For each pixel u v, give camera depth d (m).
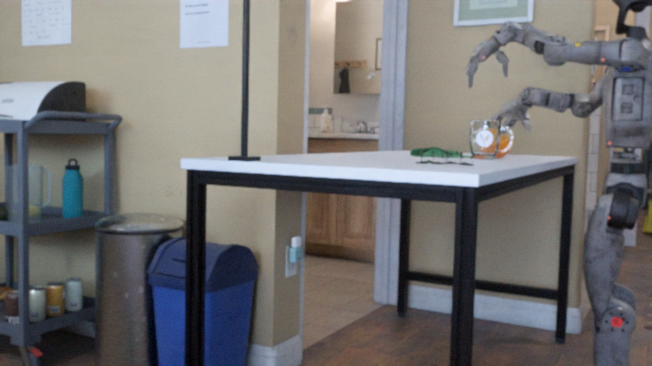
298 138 2.349
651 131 1.842
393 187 1.417
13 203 2.834
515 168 1.629
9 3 2.839
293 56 2.287
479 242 3.093
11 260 2.850
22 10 2.798
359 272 4.047
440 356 2.551
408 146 3.238
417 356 2.544
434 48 3.149
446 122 3.139
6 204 2.828
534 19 2.922
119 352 2.186
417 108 3.205
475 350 2.634
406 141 3.242
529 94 2.175
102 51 2.591
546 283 2.956
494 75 3.018
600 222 1.825
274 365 2.276
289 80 2.273
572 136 2.871
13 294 2.334
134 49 2.509
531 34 1.904
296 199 2.361
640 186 1.867
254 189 2.277
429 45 3.160
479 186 1.368
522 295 2.815
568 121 2.875
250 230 2.294
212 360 2.053
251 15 2.245
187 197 1.686
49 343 2.594
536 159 2.291
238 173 1.607
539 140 2.938
